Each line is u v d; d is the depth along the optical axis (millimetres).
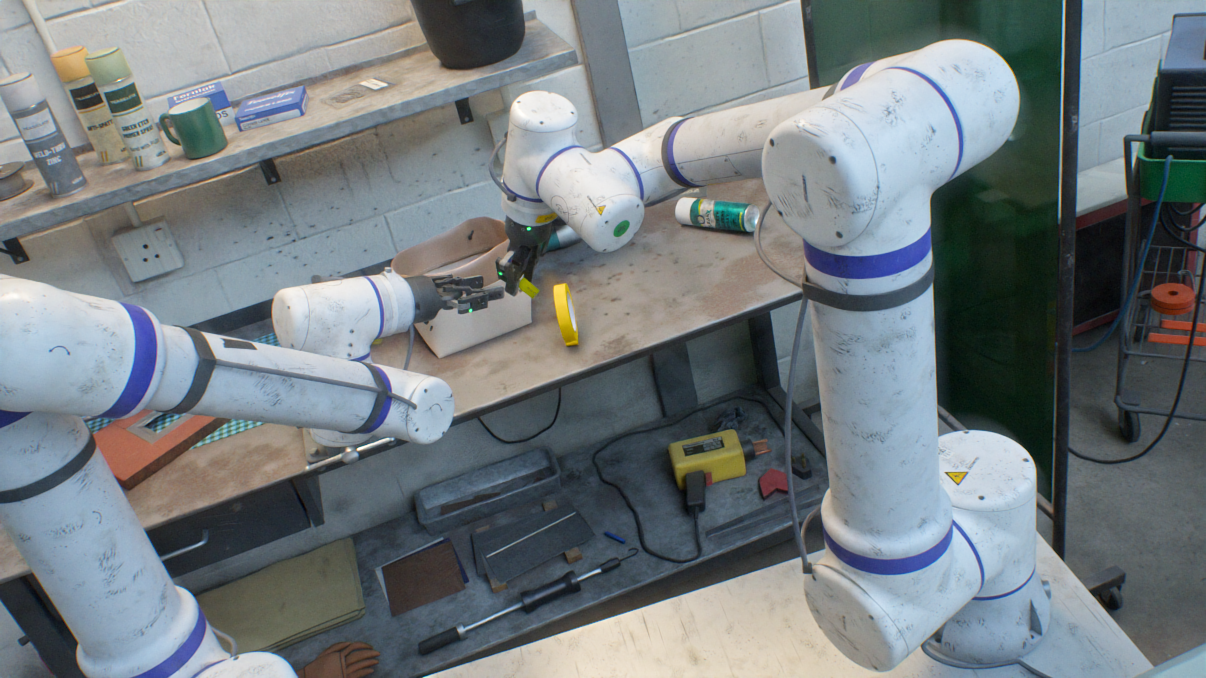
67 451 1196
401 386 1469
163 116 1949
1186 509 2488
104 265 2277
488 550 2500
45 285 1055
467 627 2294
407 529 2661
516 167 1561
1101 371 2977
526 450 2855
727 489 2545
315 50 2218
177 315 2378
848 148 950
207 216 2299
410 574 2511
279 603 2482
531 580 2418
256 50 2179
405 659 2290
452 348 2093
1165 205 2706
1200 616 2232
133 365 1095
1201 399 2796
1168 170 2183
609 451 2763
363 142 2338
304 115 2042
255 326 2383
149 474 1945
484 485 2731
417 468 2771
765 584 1660
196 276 2352
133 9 2071
